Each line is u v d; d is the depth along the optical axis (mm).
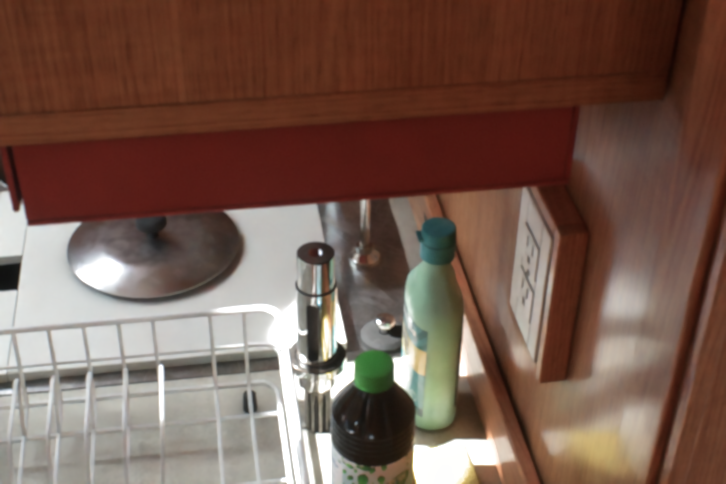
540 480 933
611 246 722
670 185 602
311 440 1040
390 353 1131
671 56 601
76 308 1165
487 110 604
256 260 1231
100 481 1000
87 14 541
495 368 1030
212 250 1223
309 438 1042
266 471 1010
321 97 585
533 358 839
